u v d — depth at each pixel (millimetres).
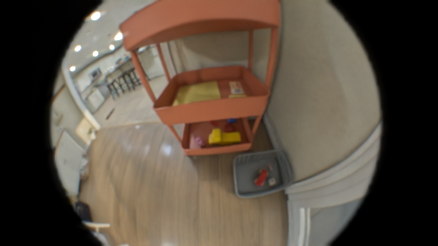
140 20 72
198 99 409
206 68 477
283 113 506
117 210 265
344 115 103
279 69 458
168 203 427
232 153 647
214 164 606
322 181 160
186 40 372
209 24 151
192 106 271
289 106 436
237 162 561
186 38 363
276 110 589
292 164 400
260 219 324
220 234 289
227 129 644
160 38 176
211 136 549
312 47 159
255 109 294
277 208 345
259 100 267
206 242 248
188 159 643
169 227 305
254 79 365
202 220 360
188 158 648
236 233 285
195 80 527
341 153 107
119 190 413
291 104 415
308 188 225
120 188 429
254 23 127
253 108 291
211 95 420
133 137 820
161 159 648
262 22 107
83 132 617
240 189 475
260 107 288
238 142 521
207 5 82
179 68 498
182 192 485
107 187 385
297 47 243
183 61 467
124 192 415
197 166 605
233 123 674
